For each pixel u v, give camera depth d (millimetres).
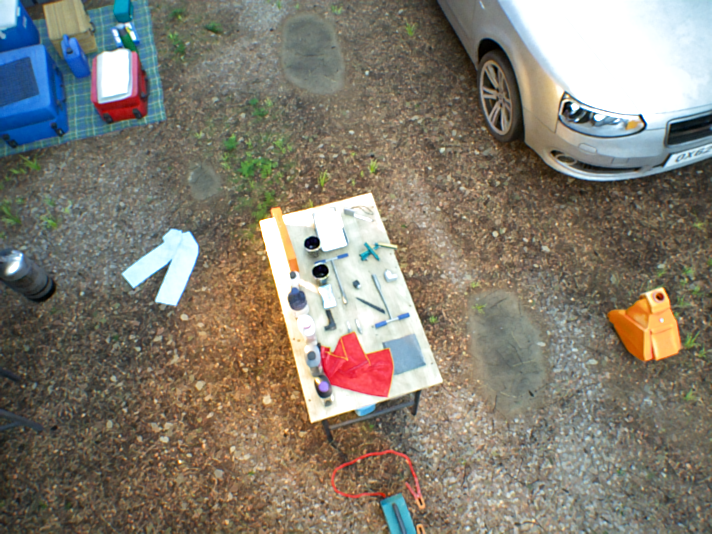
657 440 3025
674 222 3687
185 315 3434
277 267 2656
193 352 3318
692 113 3066
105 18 4783
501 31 3457
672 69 3083
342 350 2441
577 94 3108
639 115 3056
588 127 3191
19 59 4121
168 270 3589
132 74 4146
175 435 3086
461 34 4155
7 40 4348
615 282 3485
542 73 3222
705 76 3075
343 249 2697
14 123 3941
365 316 2525
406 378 2383
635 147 3167
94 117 4238
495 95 3894
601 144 3185
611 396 3144
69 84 4411
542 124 3372
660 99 3050
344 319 2520
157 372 3263
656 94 3054
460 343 3312
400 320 2513
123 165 4010
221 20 4748
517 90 3518
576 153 3303
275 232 2752
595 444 3021
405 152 4017
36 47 4202
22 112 3889
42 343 3363
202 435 3084
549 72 3185
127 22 4720
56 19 4470
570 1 3266
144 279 3559
